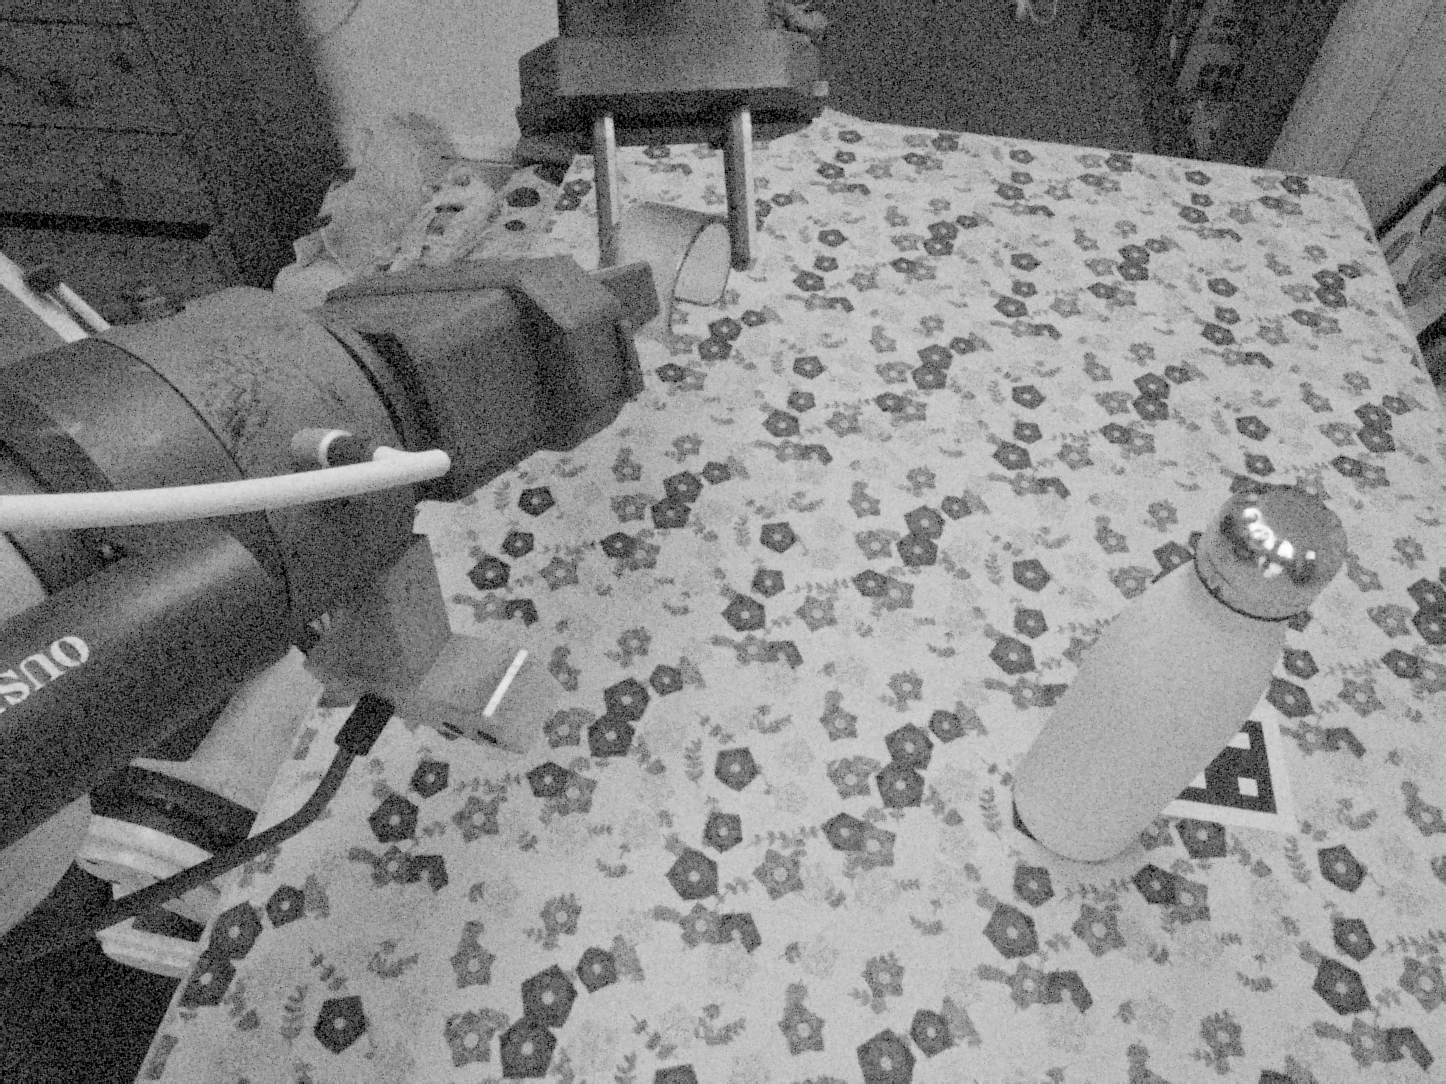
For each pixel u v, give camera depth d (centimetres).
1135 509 67.9
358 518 24.0
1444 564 65.4
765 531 66.2
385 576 28.5
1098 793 46.4
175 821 56.8
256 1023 47.3
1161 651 39.1
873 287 82.1
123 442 19.9
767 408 73.3
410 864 52.2
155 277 162.3
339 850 52.6
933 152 94.8
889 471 69.7
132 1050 93.6
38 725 16.1
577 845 53.0
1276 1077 46.4
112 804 56.3
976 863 52.7
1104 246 86.1
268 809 53.9
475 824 53.6
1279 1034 47.6
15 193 157.7
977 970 49.4
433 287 29.4
